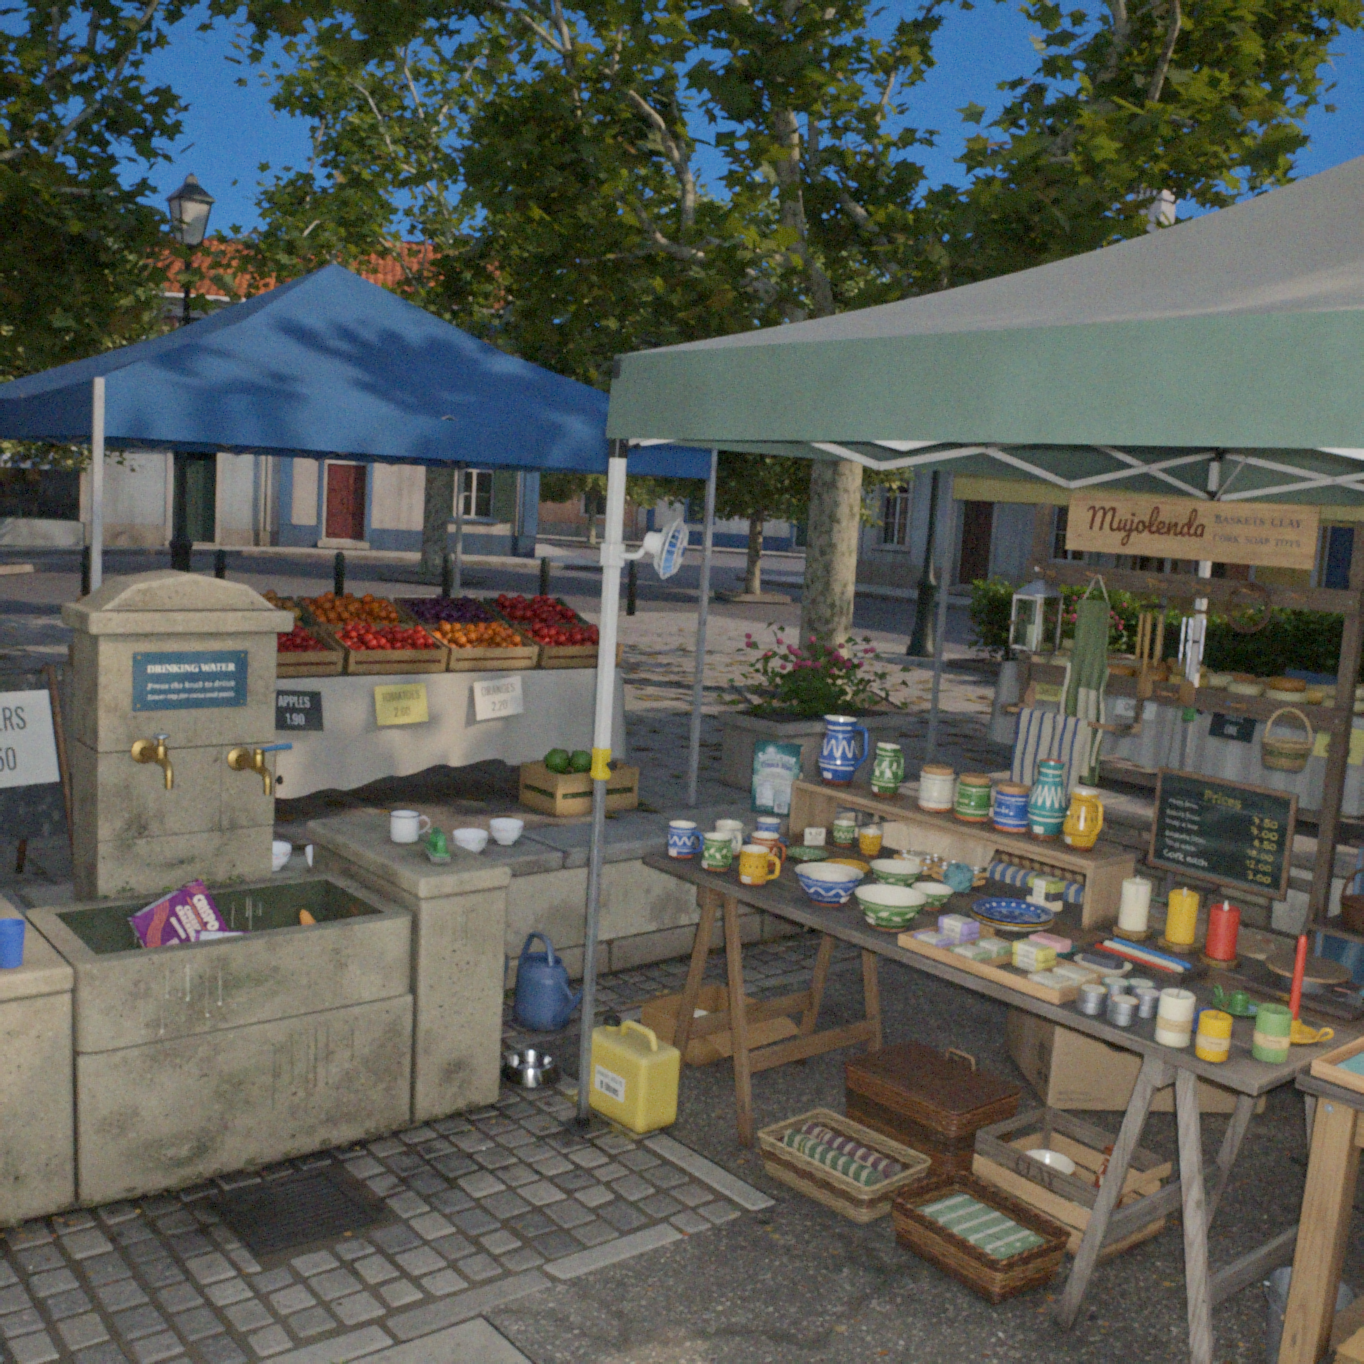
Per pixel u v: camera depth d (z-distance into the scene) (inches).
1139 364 96.76
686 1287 123.41
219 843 153.33
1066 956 128.04
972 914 138.30
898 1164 140.42
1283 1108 169.44
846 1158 140.64
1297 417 87.76
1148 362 96.20
